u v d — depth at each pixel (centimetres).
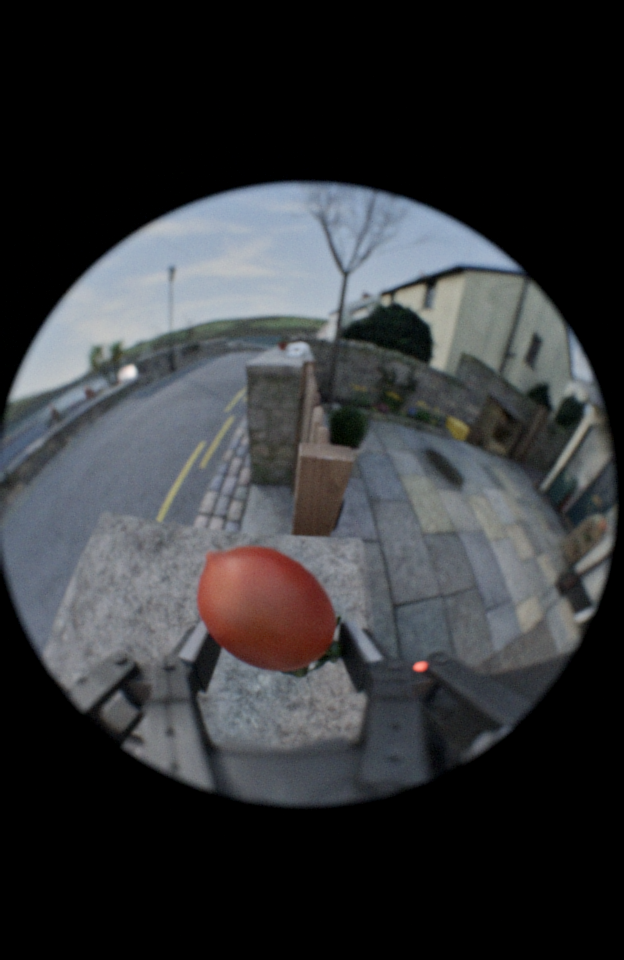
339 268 134.0
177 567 19.0
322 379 300.8
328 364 281.9
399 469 206.3
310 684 12.5
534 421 251.0
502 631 78.2
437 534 147.5
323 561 22.3
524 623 76.7
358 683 5.6
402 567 125.0
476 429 318.2
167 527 22.5
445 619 95.2
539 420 242.6
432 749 9.9
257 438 139.3
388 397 313.7
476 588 109.6
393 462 214.3
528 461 381.2
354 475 188.9
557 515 202.0
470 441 314.9
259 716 9.5
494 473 252.7
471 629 86.1
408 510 164.6
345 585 20.3
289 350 172.2
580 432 125.7
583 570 65.6
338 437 158.1
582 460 153.0
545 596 89.0
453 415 326.0
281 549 22.8
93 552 16.6
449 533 148.9
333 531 142.7
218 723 8.2
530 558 126.5
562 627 57.4
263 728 8.6
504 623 82.6
